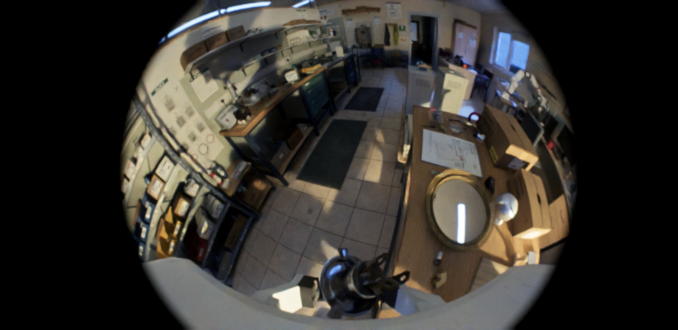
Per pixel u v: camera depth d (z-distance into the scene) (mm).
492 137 441
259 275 960
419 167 496
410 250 339
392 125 1920
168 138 469
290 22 1104
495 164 414
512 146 304
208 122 872
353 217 1244
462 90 1110
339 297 58
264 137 1666
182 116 561
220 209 894
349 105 2414
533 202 190
